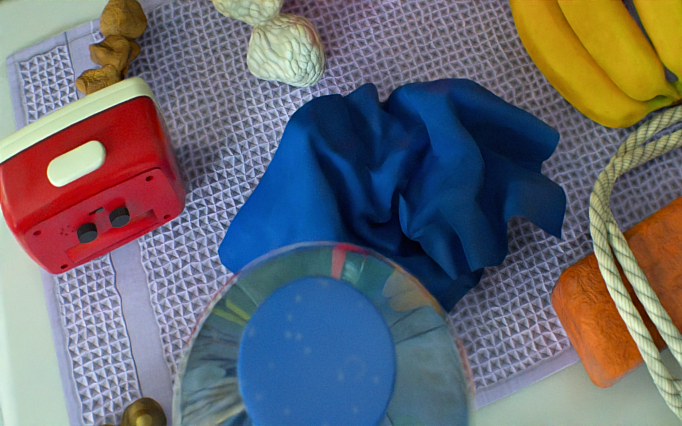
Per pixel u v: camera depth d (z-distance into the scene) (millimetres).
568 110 538
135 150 448
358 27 566
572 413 472
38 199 440
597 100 511
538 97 542
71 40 571
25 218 440
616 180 519
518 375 478
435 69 552
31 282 512
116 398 481
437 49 557
